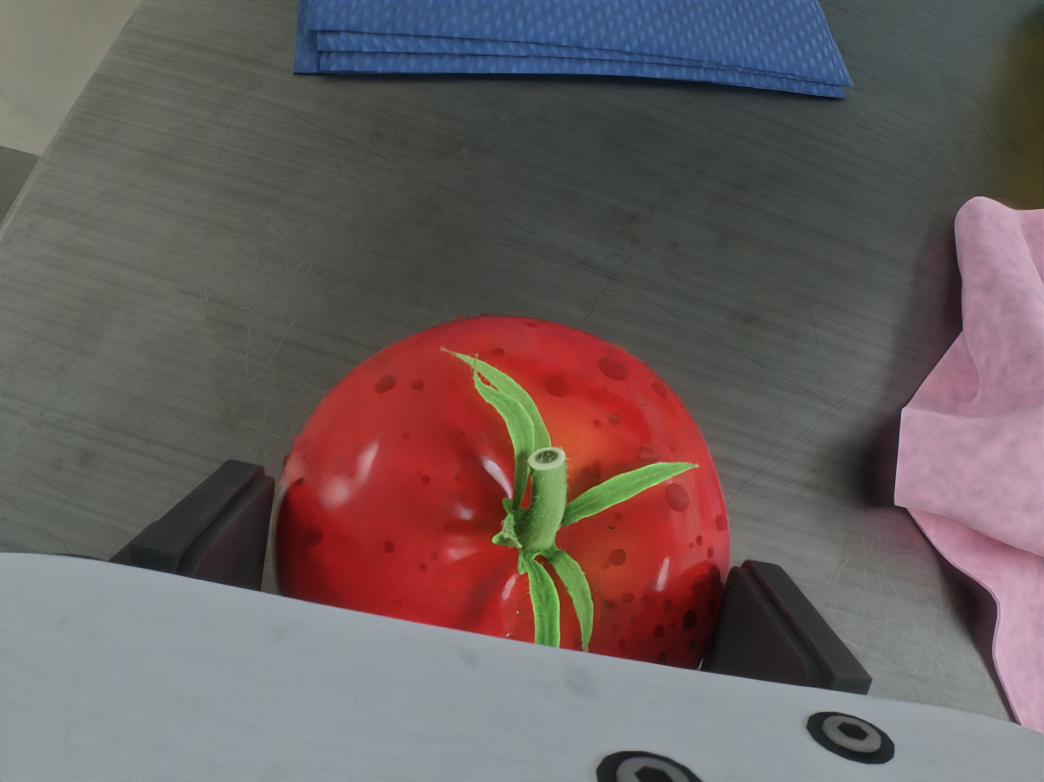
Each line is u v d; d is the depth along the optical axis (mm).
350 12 212
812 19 252
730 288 210
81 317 173
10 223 177
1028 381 189
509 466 124
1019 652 186
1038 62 283
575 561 121
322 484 122
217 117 198
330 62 208
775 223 221
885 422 204
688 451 133
